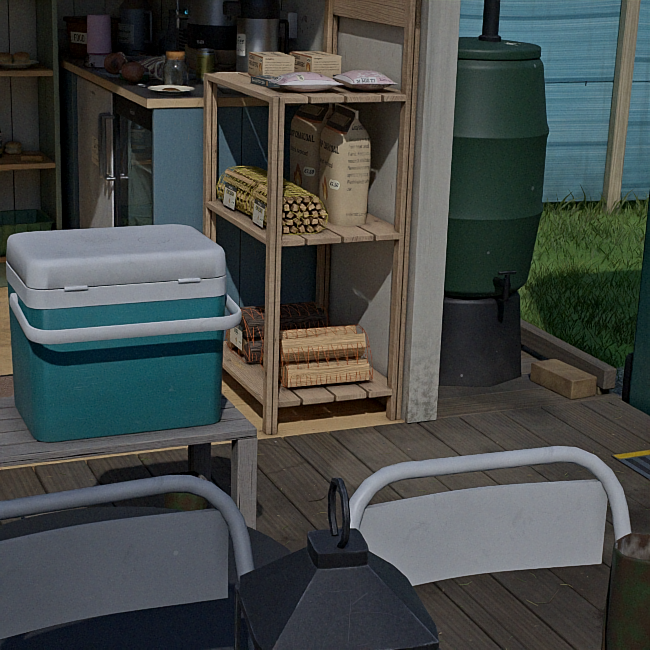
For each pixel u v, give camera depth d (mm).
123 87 4509
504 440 4015
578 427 4141
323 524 3413
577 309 6622
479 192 4263
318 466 3778
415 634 966
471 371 4469
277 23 4531
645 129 9015
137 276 2448
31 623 1618
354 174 4017
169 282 2473
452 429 4092
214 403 2582
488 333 4444
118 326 2395
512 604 3039
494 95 4200
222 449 3878
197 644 1922
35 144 5676
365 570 984
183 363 2531
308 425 4084
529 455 1765
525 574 3183
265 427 3994
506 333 4504
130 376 2498
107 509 2371
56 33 5278
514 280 4430
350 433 4032
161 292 2472
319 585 972
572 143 8890
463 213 4283
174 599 1691
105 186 5002
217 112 4360
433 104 3864
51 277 2388
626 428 4146
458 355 4458
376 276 4249
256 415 4153
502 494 1777
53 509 1585
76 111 5350
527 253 4438
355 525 1677
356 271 4389
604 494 1812
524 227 4367
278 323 3911
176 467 3739
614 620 1509
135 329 2407
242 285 4556
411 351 4058
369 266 4292
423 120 3867
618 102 8778
